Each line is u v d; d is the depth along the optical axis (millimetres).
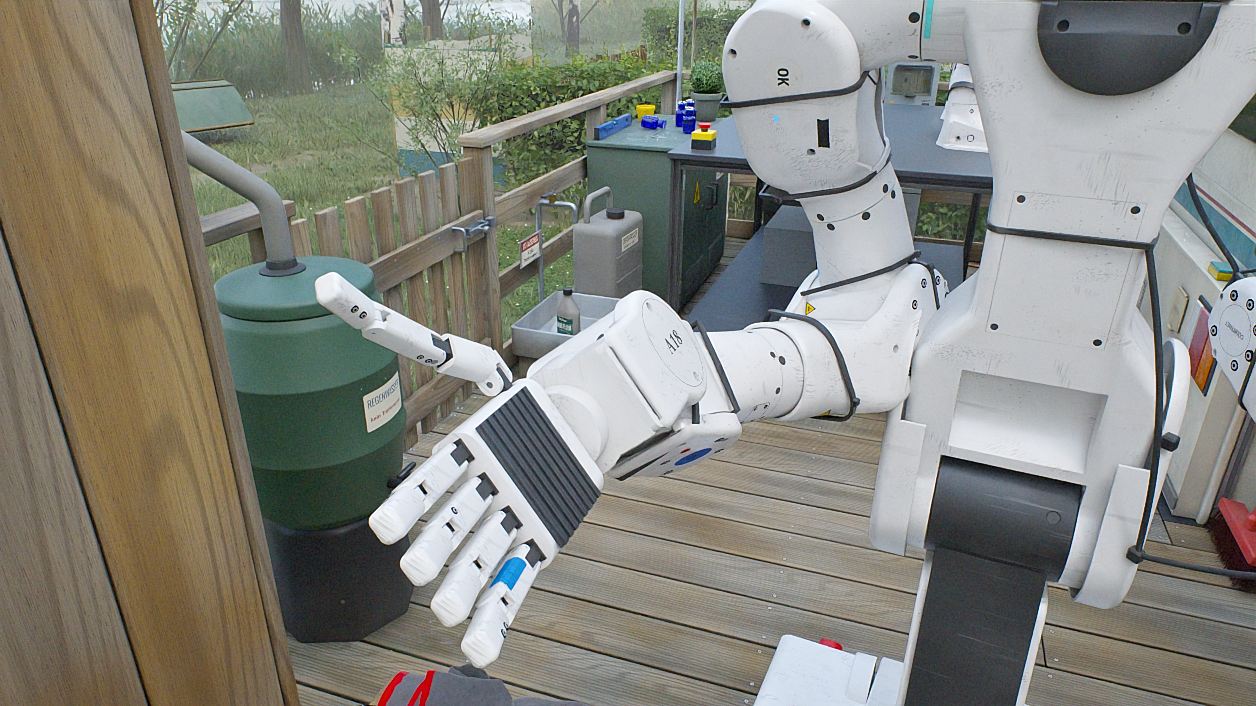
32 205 423
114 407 484
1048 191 611
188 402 535
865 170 711
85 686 494
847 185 712
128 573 511
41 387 441
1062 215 615
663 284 3673
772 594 2039
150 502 518
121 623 512
